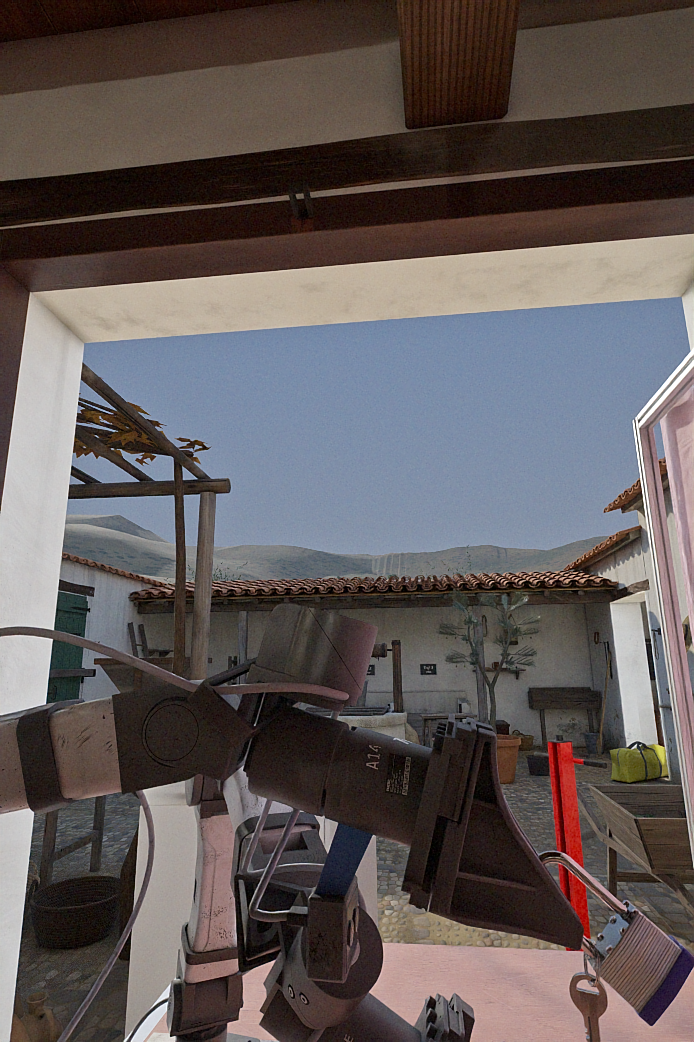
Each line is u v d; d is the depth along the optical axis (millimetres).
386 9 1413
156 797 1904
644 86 1277
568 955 1055
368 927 402
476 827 343
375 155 1310
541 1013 882
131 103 1437
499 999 920
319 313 1739
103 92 1456
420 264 1531
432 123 1309
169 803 1900
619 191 1221
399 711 6013
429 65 1182
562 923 329
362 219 1278
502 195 1252
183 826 1883
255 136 1369
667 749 6628
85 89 1466
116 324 1781
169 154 1384
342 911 337
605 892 336
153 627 9599
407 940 2851
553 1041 816
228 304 1690
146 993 1774
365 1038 405
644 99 1269
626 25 1321
